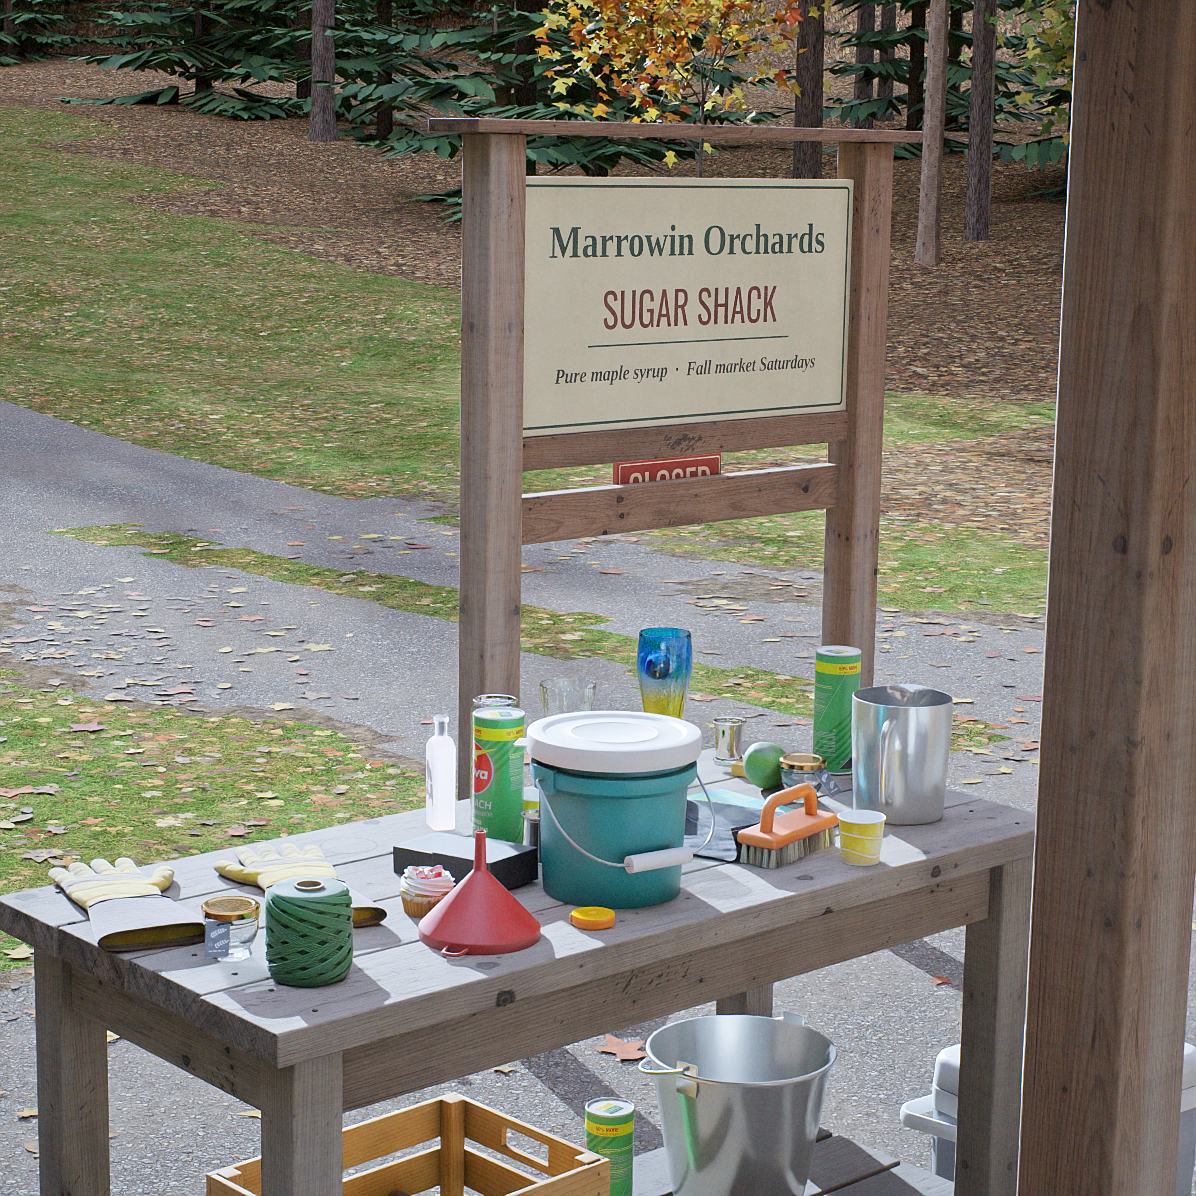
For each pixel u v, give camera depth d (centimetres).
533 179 465.4
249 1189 302.4
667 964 290.7
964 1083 338.6
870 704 327.2
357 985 262.1
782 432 520.3
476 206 458.1
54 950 280.6
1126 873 178.4
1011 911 331.6
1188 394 174.6
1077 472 177.8
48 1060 292.3
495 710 314.7
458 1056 270.3
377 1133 316.0
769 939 302.3
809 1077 329.6
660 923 285.1
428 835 307.5
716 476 513.9
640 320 489.2
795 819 315.3
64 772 663.4
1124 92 171.3
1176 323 172.4
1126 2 170.4
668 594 949.2
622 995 286.3
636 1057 460.5
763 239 509.3
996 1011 333.0
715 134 486.9
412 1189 321.7
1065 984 183.6
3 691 760.5
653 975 289.3
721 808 334.6
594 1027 283.9
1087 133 174.0
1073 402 177.4
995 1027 333.4
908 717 325.4
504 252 458.9
